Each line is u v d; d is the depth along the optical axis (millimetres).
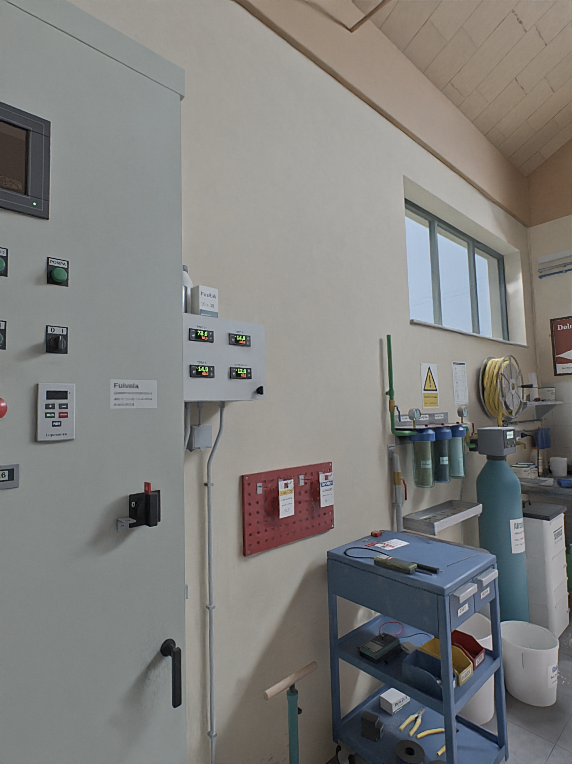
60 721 740
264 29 1844
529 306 3962
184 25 1561
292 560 1725
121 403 853
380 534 1970
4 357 723
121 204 884
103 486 818
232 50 1710
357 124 2271
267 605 1621
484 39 2723
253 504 1588
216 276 1574
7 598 701
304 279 1898
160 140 958
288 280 1829
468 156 3166
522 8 2625
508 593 2516
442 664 1388
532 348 3931
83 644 773
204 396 1272
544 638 2244
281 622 1662
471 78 2944
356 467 2049
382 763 1551
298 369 1830
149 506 834
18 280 746
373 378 2198
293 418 1788
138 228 906
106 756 786
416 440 2249
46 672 731
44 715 724
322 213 2017
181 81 1010
